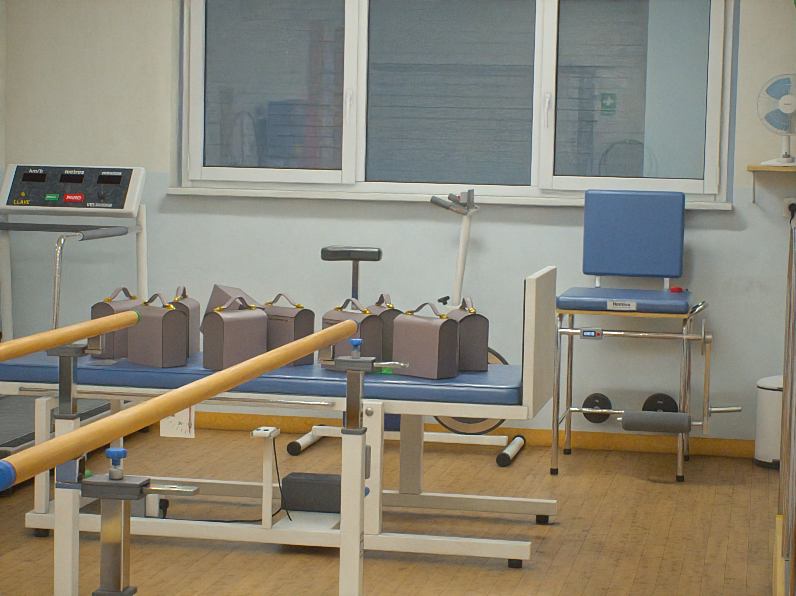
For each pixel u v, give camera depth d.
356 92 8.578
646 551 6.323
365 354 6.299
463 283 8.484
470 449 8.342
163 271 8.755
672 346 8.325
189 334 6.673
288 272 8.638
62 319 8.870
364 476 4.938
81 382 6.349
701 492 7.431
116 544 3.088
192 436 6.281
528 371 6.060
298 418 8.678
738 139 8.198
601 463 8.054
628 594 5.710
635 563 6.137
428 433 8.213
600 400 8.270
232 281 8.694
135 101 8.715
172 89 8.699
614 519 6.852
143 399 6.311
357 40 8.557
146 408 3.444
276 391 6.219
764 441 8.047
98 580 5.737
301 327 6.502
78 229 8.336
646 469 7.931
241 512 6.824
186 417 6.280
